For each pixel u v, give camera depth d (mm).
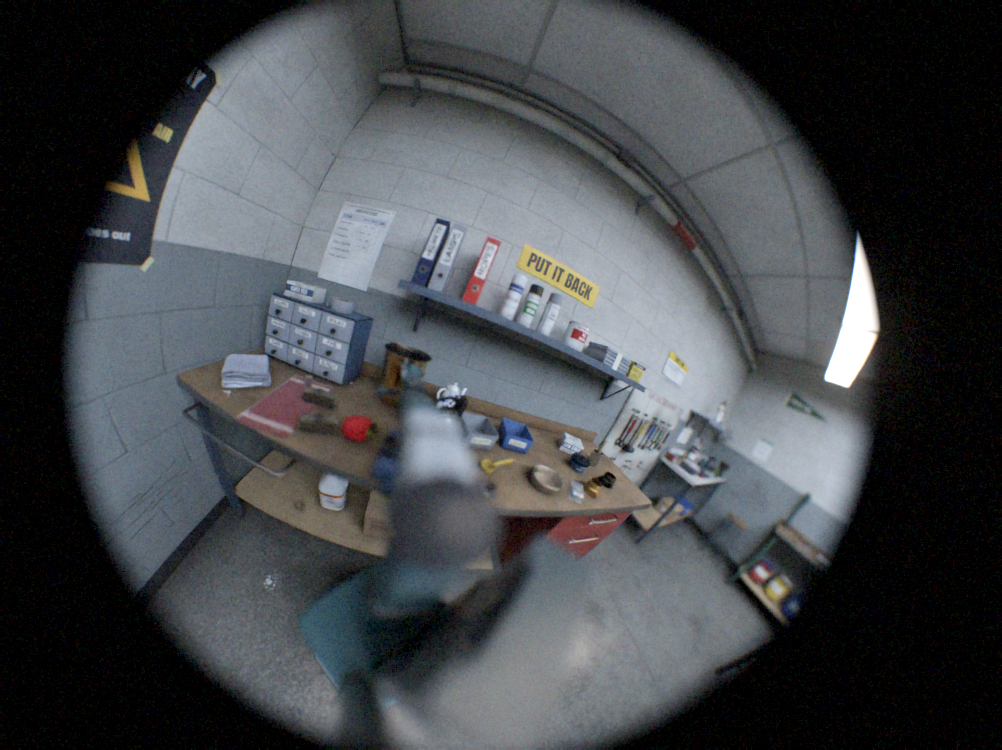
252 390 465
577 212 823
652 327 1060
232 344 553
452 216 797
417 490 138
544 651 73
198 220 216
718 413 1277
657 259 923
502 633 89
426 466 170
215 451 432
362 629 185
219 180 207
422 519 116
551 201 800
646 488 1652
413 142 640
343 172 648
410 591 132
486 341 989
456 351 990
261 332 722
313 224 715
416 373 606
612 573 953
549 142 679
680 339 1116
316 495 819
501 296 932
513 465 716
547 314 821
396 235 798
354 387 808
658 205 719
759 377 1267
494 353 1011
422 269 668
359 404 711
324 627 156
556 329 1005
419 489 138
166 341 240
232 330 534
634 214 829
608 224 849
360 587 272
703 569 810
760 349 1271
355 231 760
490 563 829
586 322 1008
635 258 916
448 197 764
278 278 713
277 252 632
